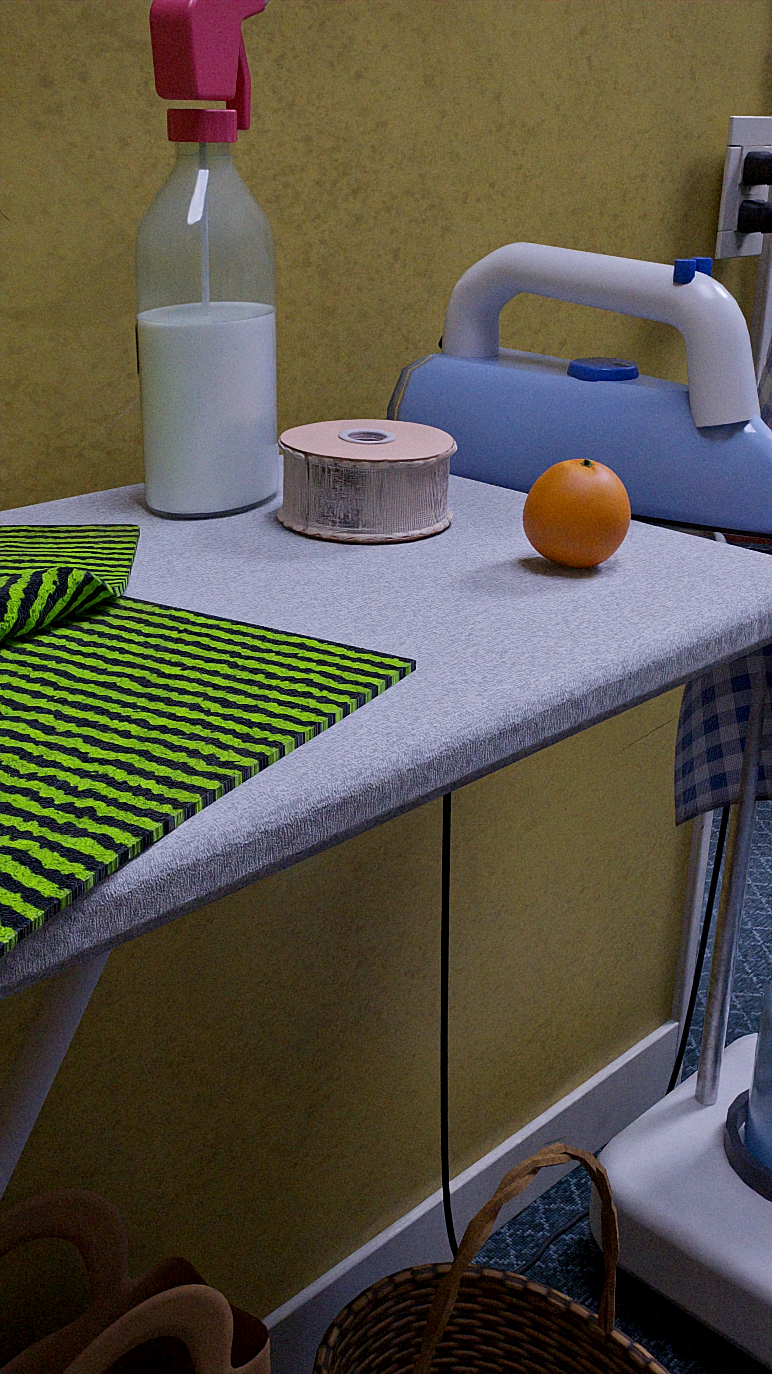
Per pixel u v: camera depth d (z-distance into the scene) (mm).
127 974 963
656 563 672
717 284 751
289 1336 1208
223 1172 1099
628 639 575
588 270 792
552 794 1285
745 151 1181
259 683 514
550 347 1098
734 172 1181
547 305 1081
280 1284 1197
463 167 974
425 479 693
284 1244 1184
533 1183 1448
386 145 917
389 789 474
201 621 574
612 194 1099
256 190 853
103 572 624
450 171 966
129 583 630
